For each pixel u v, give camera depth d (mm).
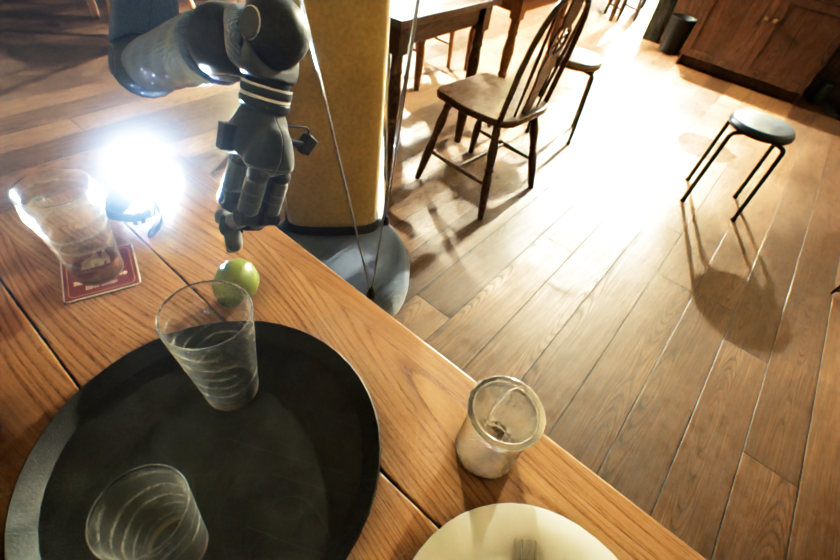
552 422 1381
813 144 3128
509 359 1528
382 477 499
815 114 3548
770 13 3432
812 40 3360
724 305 1851
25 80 2418
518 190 2264
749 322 1798
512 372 1492
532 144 2104
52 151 2017
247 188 531
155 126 2263
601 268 1920
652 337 1678
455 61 3390
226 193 595
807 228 2348
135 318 604
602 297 1796
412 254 1836
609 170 2520
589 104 3135
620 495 517
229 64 536
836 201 2592
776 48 3513
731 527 1224
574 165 2511
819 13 3267
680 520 1221
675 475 1310
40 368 539
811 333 1798
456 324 1607
